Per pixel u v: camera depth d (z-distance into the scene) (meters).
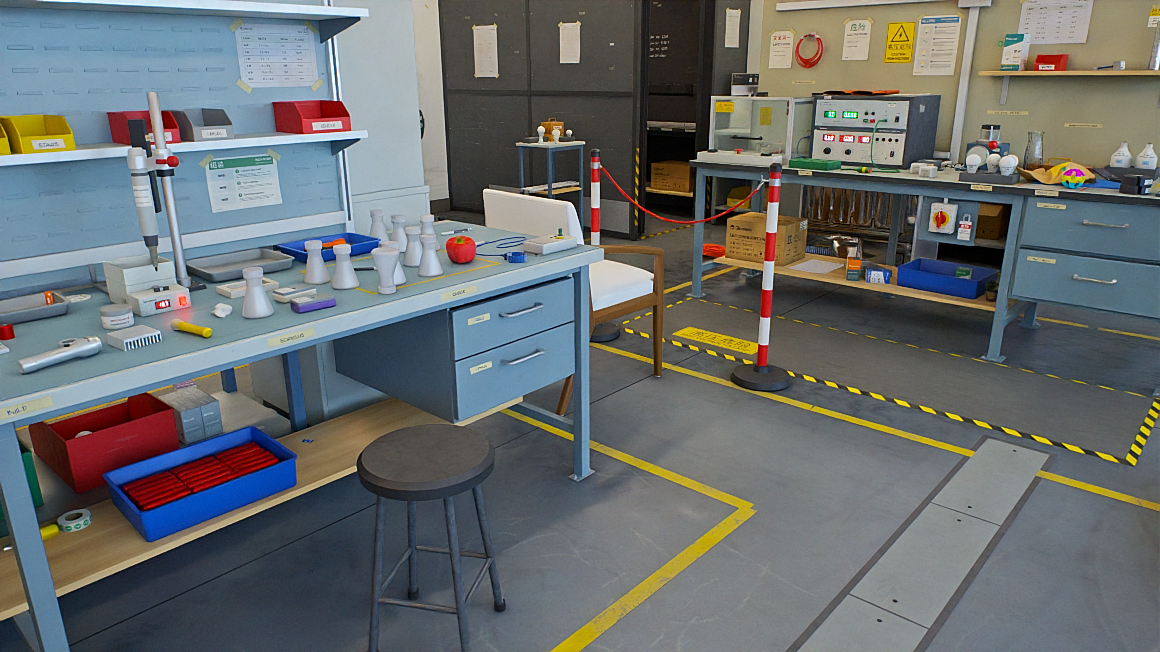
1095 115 3.706
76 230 1.959
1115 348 3.744
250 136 2.122
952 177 3.656
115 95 1.963
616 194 6.220
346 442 2.423
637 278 3.280
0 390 1.336
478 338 2.141
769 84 4.778
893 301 4.532
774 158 4.120
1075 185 3.348
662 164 7.242
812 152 4.251
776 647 1.831
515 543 2.244
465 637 1.723
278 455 2.222
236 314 1.746
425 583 2.072
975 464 2.661
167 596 2.030
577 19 6.079
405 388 2.292
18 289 1.977
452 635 1.880
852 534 2.271
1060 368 3.503
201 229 2.186
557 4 6.179
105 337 1.600
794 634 1.872
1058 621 1.907
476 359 2.151
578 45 6.130
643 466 2.670
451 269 2.125
